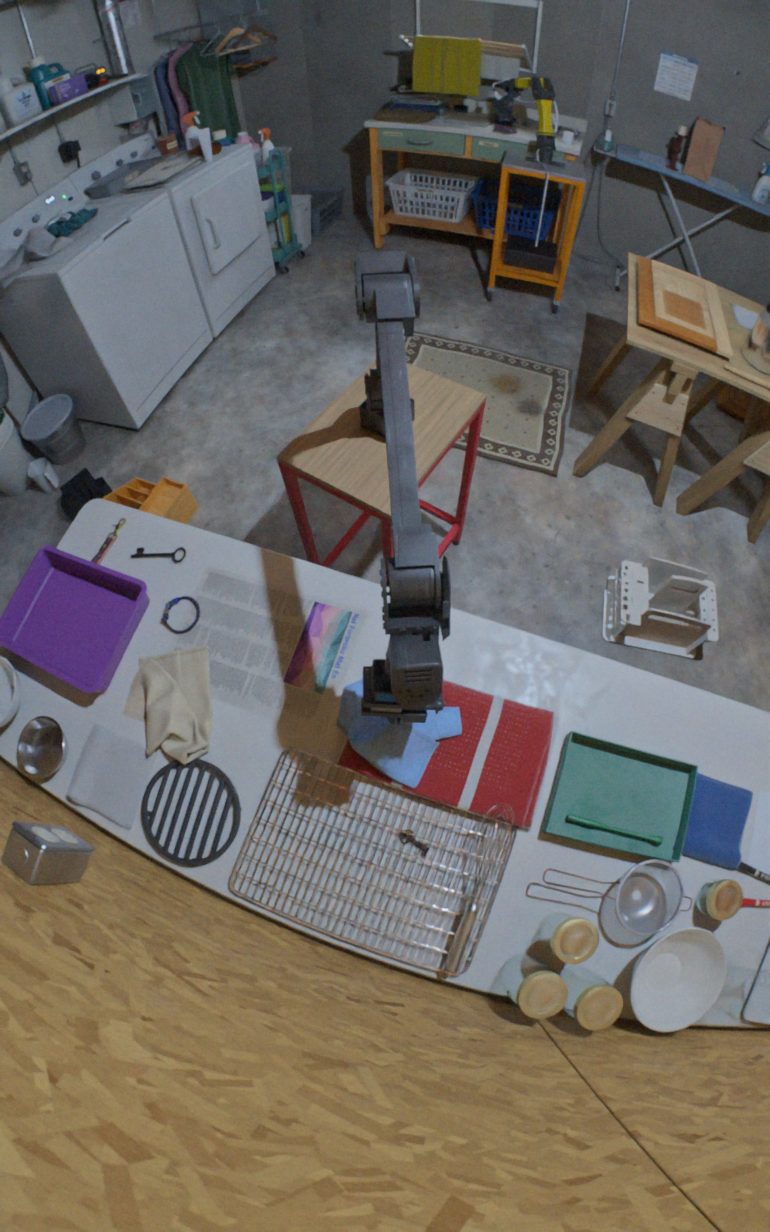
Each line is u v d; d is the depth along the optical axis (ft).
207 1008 1.126
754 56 3.474
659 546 5.913
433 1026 1.556
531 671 2.810
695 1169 0.570
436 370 7.284
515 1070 1.252
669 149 6.124
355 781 2.590
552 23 4.640
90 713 2.765
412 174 8.460
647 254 8.467
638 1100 1.034
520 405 6.931
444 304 8.129
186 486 5.928
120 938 1.322
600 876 2.311
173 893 2.104
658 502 6.109
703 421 6.883
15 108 3.328
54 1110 0.441
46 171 4.873
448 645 2.892
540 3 4.253
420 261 8.876
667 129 5.762
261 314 8.195
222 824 2.447
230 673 2.857
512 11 4.641
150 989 1.084
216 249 6.573
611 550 5.902
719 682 5.137
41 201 4.778
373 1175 0.577
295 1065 0.978
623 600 4.996
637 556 5.859
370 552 5.972
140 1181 0.373
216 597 3.064
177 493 6.026
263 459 6.644
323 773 2.612
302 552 6.003
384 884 2.359
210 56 5.105
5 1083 0.433
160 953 1.365
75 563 3.058
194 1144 0.525
